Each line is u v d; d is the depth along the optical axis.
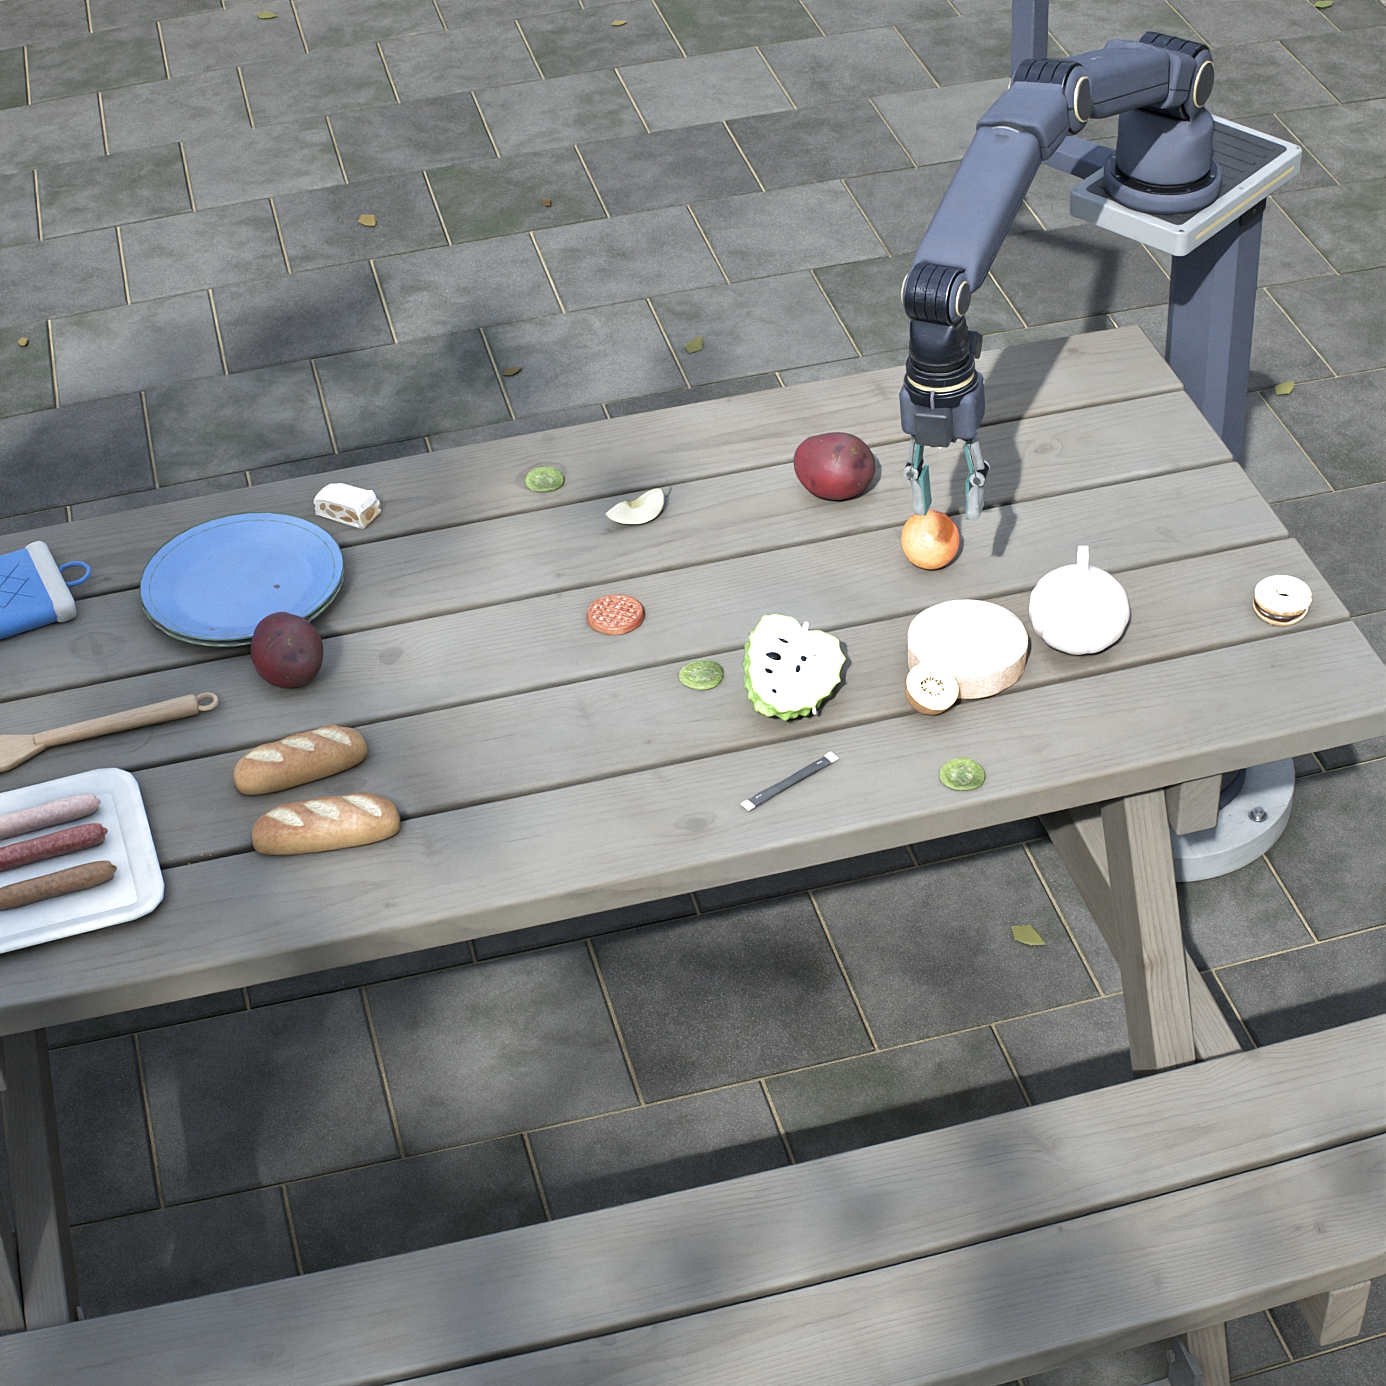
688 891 2.457
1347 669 2.634
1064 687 2.622
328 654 2.685
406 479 2.923
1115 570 2.775
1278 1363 2.857
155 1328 2.381
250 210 4.907
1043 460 2.925
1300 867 3.473
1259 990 3.303
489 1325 2.387
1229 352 3.108
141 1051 3.255
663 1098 3.190
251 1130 3.149
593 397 4.378
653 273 4.683
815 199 4.876
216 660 2.694
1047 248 4.724
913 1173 2.523
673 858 2.443
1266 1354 2.862
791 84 5.247
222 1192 3.075
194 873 2.436
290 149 5.090
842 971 3.356
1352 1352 2.859
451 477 2.924
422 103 5.224
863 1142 3.125
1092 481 2.893
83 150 5.127
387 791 2.521
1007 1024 3.270
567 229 4.812
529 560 2.801
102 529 2.864
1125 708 2.595
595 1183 3.083
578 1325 2.386
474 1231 3.026
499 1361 2.354
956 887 3.463
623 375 4.427
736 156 5.016
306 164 5.040
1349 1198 2.480
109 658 2.687
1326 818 3.546
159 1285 2.962
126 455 4.281
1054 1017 3.277
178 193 4.967
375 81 5.308
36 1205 2.548
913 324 2.395
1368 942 3.362
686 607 2.734
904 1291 2.411
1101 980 3.326
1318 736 2.580
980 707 2.601
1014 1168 2.524
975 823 2.513
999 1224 2.471
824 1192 2.507
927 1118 3.153
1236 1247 2.439
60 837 2.439
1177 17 5.467
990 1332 2.371
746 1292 2.416
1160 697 2.607
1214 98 5.175
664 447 2.960
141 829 2.462
